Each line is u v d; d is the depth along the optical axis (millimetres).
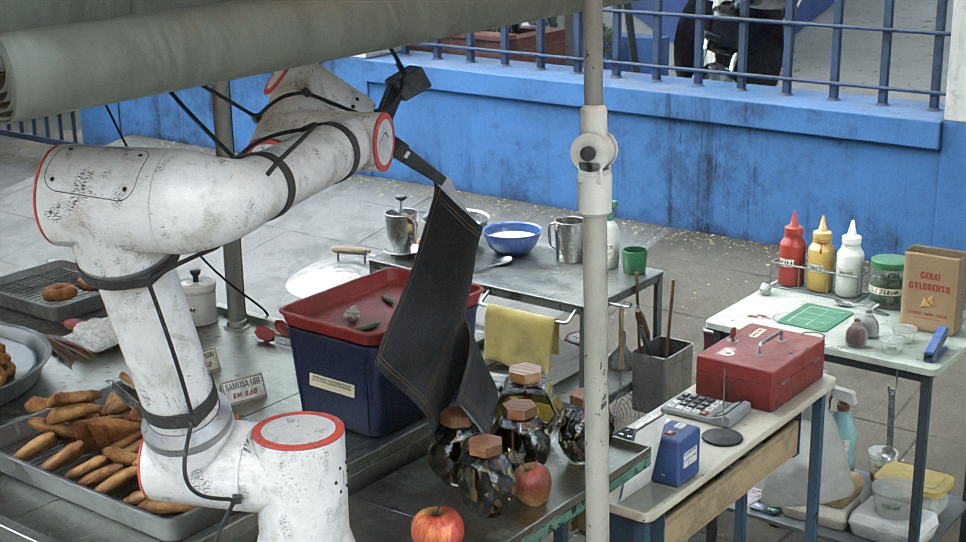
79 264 1580
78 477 2101
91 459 2086
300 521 1747
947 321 3418
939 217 5370
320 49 1540
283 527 1753
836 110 5500
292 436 1752
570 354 4185
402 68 1986
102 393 2394
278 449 1721
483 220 4481
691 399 2913
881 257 3640
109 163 1516
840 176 5590
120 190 1499
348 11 1566
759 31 6679
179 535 1955
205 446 1743
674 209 6102
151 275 1568
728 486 2781
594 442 1879
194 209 1490
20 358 2590
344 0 1565
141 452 1788
